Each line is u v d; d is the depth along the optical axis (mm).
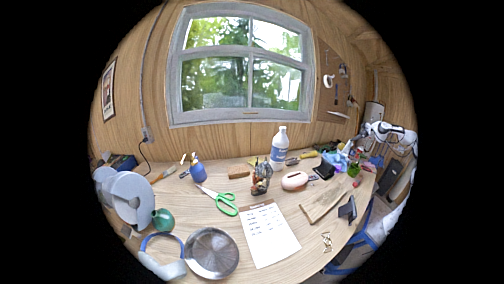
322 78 459
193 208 222
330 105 585
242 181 382
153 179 270
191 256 64
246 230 180
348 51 361
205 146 487
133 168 261
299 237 144
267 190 337
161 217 109
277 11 175
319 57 384
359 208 135
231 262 81
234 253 107
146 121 299
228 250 113
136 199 77
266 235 165
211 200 272
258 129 532
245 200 291
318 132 699
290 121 568
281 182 347
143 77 182
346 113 720
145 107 266
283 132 384
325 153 595
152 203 131
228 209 249
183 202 231
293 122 578
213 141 489
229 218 217
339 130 828
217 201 264
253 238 157
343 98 605
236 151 555
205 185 335
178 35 173
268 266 75
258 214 234
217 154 529
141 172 268
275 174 429
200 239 124
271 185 362
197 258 67
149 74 197
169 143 408
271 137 580
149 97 257
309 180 365
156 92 267
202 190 307
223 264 71
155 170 331
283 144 380
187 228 146
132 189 74
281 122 553
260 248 127
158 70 209
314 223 174
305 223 184
